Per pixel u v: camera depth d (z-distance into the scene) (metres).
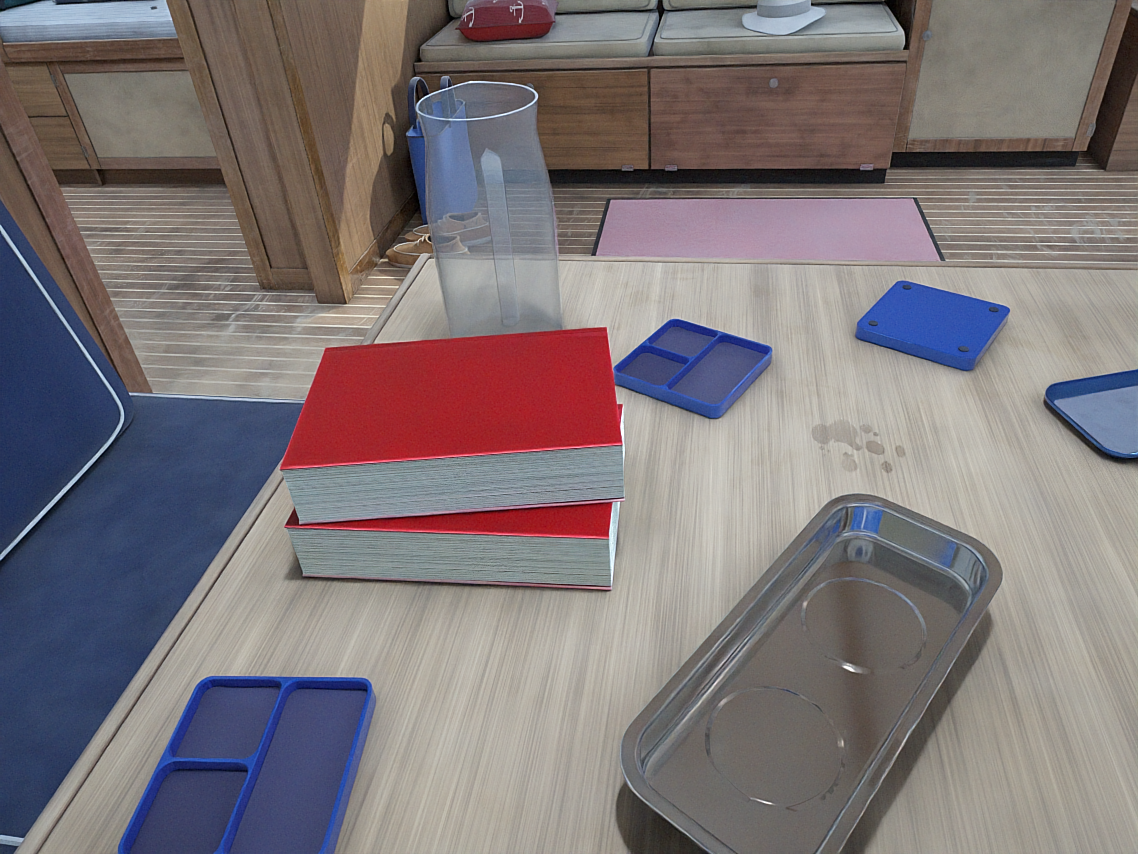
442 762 0.420
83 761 0.433
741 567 0.511
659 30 2.712
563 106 2.723
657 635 0.474
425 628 0.489
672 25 2.729
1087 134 2.652
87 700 0.756
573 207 2.768
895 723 0.381
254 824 0.395
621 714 0.435
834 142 2.651
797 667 0.436
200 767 0.419
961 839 0.374
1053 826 0.376
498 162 2.876
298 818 0.396
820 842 0.363
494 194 2.904
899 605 0.462
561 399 0.511
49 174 1.279
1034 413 0.612
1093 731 0.411
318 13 2.096
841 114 2.596
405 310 0.799
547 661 0.465
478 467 0.481
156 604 0.852
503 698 0.448
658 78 2.621
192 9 1.977
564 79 2.670
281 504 0.586
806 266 0.818
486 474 0.485
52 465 0.958
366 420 0.507
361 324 2.231
